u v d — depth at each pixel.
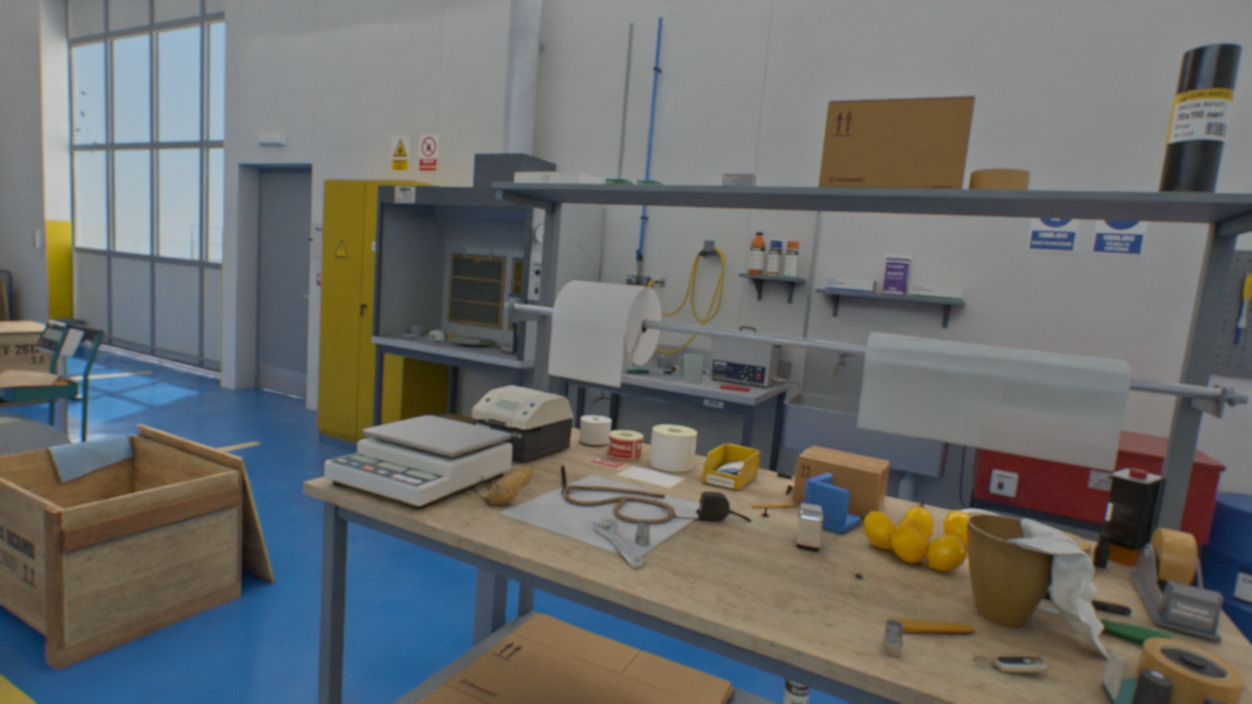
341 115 5.324
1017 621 1.083
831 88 3.541
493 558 1.232
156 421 4.982
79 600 2.122
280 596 2.656
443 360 3.930
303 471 4.156
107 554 2.177
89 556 2.131
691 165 3.946
